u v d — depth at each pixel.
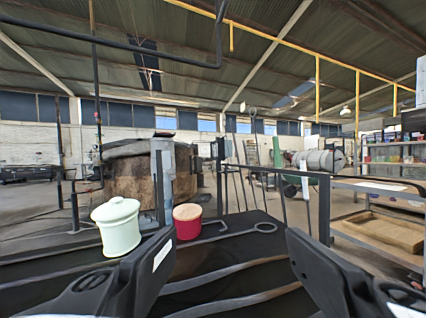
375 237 0.968
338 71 5.017
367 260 0.979
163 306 0.245
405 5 2.957
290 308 0.238
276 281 0.290
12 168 4.235
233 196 2.616
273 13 3.030
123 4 2.706
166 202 1.291
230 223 0.546
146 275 0.050
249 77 4.835
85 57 3.748
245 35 3.481
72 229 1.485
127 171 1.757
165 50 3.733
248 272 0.314
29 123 4.861
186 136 6.845
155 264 0.056
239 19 3.071
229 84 5.294
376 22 3.372
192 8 1.955
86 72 4.304
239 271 0.317
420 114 2.758
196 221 0.436
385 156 3.583
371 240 0.952
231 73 4.769
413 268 0.721
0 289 0.269
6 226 1.578
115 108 5.815
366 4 2.940
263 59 4.098
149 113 6.283
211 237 0.453
